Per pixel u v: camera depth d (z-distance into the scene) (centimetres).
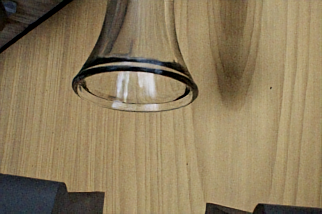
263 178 42.4
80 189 60.0
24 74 75.4
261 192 42.2
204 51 50.1
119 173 55.6
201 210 46.4
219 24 49.4
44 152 67.2
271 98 43.4
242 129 44.9
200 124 48.6
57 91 67.9
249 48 46.2
